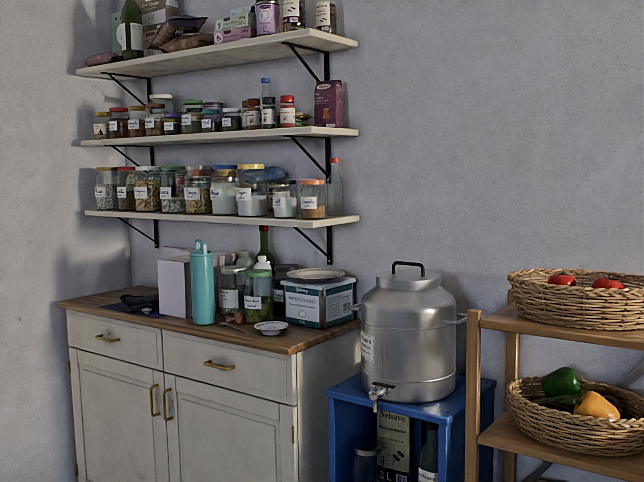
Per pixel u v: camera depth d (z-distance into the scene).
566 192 1.643
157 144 2.431
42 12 2.347
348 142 2.019
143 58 2.169
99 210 2.449
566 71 1.609
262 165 2.003
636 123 1.528
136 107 2.289
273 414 1.846
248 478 1.942
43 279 2.417
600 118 1.574
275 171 2.113
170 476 2.163
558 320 1.426
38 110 2.359
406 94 1.881
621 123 1.548
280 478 1.867
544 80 1.643
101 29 2.554
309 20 2.054
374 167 1.973
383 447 1.879
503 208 1.746
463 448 1.651
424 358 1.622
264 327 1.917
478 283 1.814
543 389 1.606
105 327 2.286
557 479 1.741
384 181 1.958
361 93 1.971
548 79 1.637
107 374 2.324
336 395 1.737
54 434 2.493
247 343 1.839
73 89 2.470
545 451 1.444
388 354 1.636
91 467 2.453
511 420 1.622
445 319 1.638
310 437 1.872
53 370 2.474
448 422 1.547
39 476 2.451
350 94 1.995
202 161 2.415
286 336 1.863
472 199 1.796
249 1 2.193
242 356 1.892
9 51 2.256
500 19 1.692
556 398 1.546
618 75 1.539
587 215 1.618
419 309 1.606
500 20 1.693
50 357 2.460
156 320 2.084
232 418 1.954
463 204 1.814
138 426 2.243
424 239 1.899
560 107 1.628
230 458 1.980
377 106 1.943
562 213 1.655
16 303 2.335
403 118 1.895
